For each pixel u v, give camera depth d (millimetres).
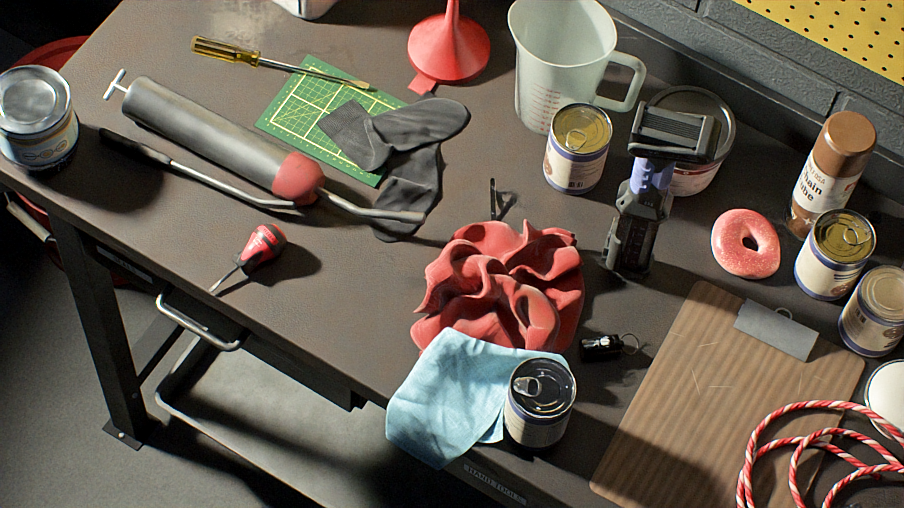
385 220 2042
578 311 1992
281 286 1992
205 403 2638
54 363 2884
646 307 2006
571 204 2072
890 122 2013
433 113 2121
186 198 2045
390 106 2126
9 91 1983
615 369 1962
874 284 1928
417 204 2055
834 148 1894
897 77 1913
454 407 1912
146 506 2765
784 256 2052
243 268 1978
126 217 2027
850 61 1969
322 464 2598
